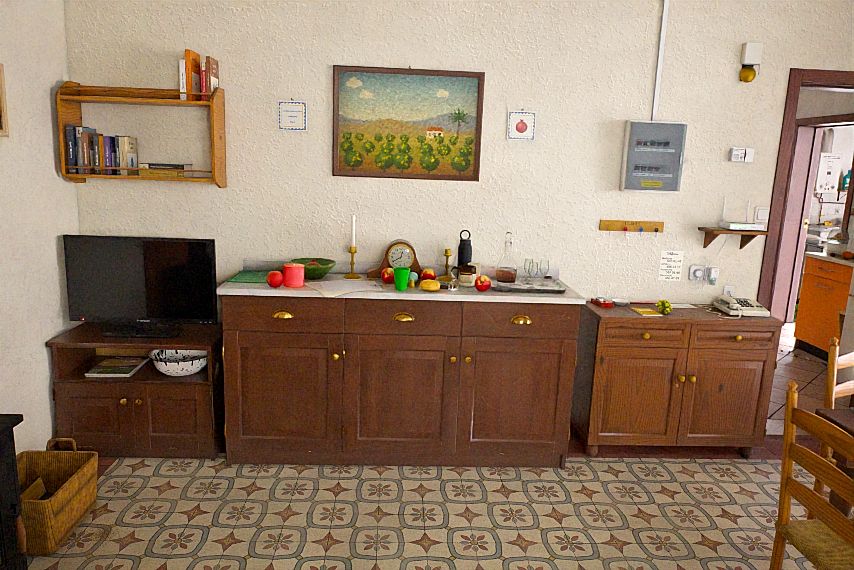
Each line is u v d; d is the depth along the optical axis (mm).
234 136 3144
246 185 3195
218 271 3277
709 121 3246
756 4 3140
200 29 3036
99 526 2499
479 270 3166
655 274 3397
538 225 3311
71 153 2949
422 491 2866
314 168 3195
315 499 2763
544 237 3326
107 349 3320
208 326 3250
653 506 2812
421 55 3111
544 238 3327
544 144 3228
